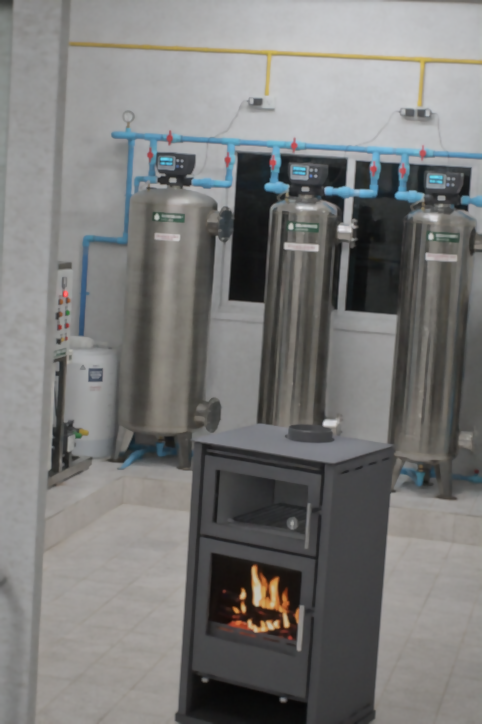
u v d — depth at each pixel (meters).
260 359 8.229
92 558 6.906
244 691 5.169
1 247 2.290
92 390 8.392
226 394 8.913
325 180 8.691
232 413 8.916
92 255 9.023
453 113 8.426
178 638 5.805
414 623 6.206
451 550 7.501
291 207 7.985
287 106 8.647
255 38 8.650
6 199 2.226
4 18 2.251
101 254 9.009
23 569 2.282
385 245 8.611
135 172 8.905
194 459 4.816
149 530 7.512
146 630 5.879
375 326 8.651
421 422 7.939
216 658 4.836
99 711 4.972
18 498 2.272
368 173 8.592
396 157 8.523
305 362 8.065
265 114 8.682
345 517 4.686
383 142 8.536
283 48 8.617
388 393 8.679
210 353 8.910
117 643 5.695
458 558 7.348
